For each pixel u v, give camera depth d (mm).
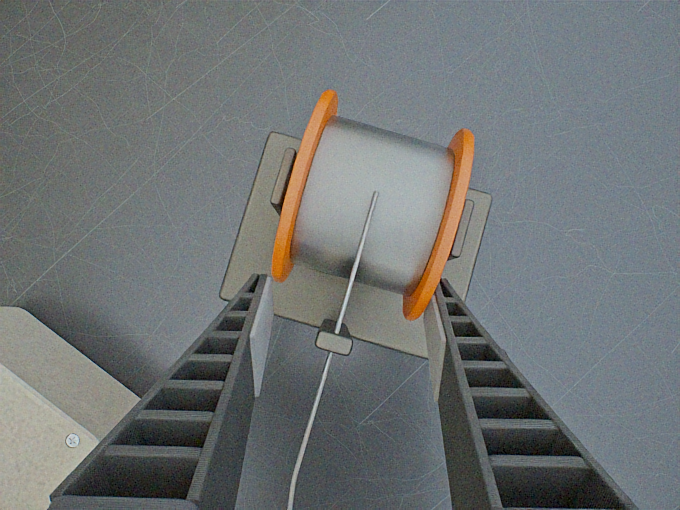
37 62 200
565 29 206
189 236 196
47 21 202
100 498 81
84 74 200
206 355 114
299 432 190
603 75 204
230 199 197
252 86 201
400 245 136
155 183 197
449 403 116
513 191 200
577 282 197
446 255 130
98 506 80
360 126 145
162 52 202
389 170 136
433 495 190
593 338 196
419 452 191
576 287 197
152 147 198
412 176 136
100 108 199
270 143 191
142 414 98
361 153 137
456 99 202
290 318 186
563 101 203
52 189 196
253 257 187
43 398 146
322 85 202
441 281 145
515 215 199
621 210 200
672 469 192
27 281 193
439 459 191
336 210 135
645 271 198
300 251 143
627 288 197
